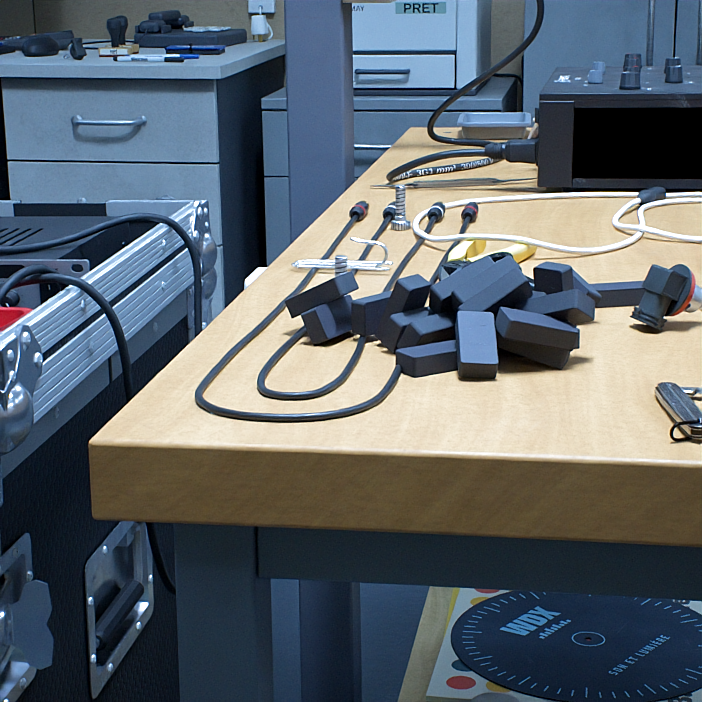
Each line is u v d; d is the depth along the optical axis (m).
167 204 1.401
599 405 0.786
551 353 0.849
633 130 1.368
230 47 3.464
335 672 1.772
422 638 1.799
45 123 3.124
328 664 1.771
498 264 0.880
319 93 1.616
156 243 1.243
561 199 1.378
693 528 0.710
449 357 0.847
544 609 1.837
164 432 0.753
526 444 0.728
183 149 3.095
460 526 0.727
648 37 3.113
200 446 0.737
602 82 1.444
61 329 1.021
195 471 0.740
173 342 1.386
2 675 1.041
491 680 1.668
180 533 0.781
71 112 3.111
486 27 3.410
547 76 3.201
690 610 1.832
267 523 0.741
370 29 3.204
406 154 1.666
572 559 0.759
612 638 1.762
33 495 1.059
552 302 0.857
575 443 0.729
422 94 3.219
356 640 1.785
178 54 3.160
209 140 3.082
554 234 1.223
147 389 0.824
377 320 0.912
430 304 0.892
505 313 0.840
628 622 1.802
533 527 0.721
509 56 1.632
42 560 1.080
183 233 1.284
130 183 3.128
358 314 0.907
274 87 3.587
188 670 0.799
